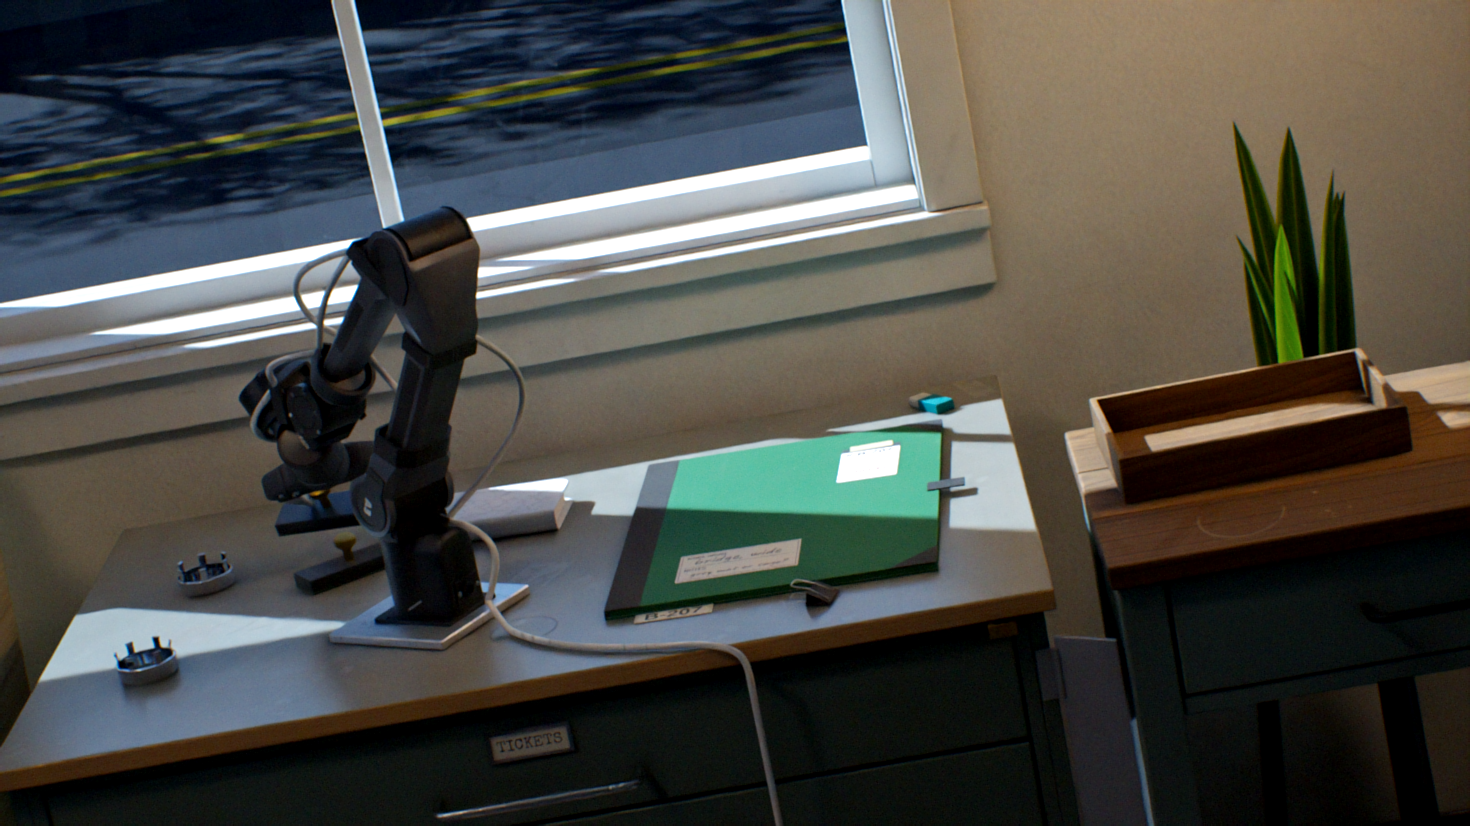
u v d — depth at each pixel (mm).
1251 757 3815
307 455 3227
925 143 3578
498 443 3702
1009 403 3686
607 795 3029
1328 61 3568
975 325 3659
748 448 3525
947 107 3566
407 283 2950
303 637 3206
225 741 2998
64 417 3679
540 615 3138
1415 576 2879
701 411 3690
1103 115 3587
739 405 3688
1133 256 3635
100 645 3299
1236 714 3799
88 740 3042
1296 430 2995
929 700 2999
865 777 3023
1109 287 3645
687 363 3673
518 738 3011
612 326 3646
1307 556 2860
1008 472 3285
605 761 3018
